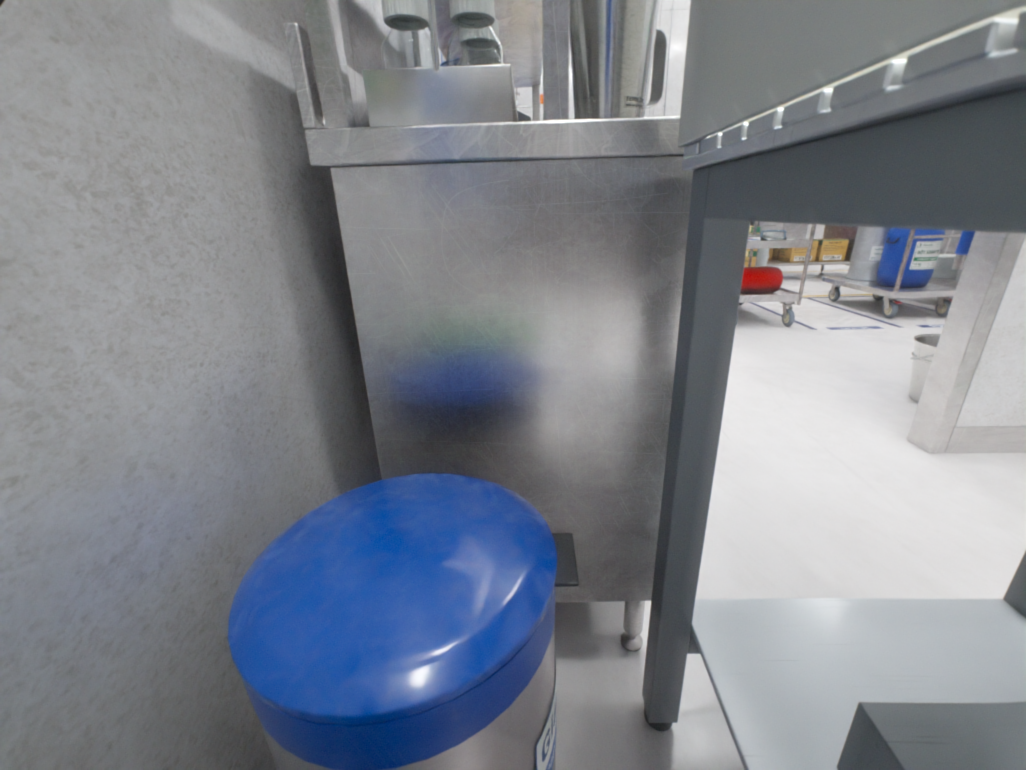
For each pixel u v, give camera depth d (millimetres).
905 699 553
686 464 556
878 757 427
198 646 428
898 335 2858
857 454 1533
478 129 524
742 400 1979
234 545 480
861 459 1502
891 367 2317
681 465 557
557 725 755
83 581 322
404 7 523
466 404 664
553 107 524
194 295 430
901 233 3208
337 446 738
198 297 435
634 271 592
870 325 3105
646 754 713
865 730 443
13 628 279
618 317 615
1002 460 1478
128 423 358
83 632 322
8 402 279
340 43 516
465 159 536
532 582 392
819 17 243
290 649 333
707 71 394
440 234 577
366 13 915
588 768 697
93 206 335
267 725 344
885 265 3337
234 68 498
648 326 619
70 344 316
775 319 3336
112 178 350
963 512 1240
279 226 579
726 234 457
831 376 2221
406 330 624
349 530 439
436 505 473
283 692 315
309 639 338
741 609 678
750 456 1539
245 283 507
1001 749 409
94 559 330
